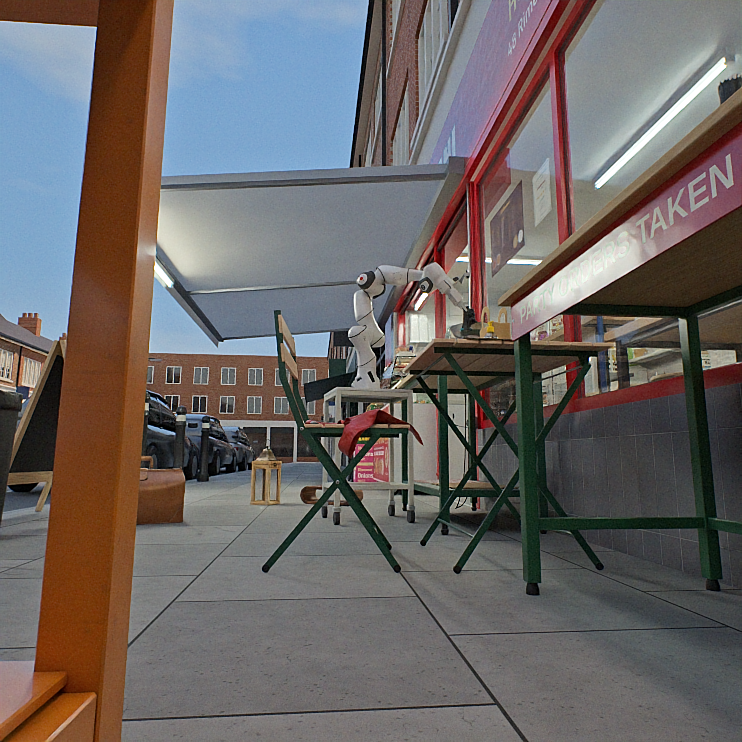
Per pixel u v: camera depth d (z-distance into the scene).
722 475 1.508
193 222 4.590
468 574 1.606
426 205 4.749
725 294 1.390
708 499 1.447
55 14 0.405
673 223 0.823
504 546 2.125
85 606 0.317
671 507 1.721
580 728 0.689
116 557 0.329
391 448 3.288
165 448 7.933
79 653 0.313
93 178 0.359
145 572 1.615
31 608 1.225
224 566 1.710
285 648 0.974
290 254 5.535
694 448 1.483
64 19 0.409
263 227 4.835
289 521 2.937
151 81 0.378
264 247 5.283
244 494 5.109
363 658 0.927
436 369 2.195
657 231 0.862
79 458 0.330
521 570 1.667
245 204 4.373
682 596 1.358
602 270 1.027
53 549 0.321
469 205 4.128
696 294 1.424
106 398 0.337
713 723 0.703
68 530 0.323
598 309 1.509
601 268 1.030
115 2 0.381
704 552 1.437
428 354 1.881
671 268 1.231
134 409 0.356
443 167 4.130
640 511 1.884
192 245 5.054
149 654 0.942
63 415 0.333
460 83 4.240
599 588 1.438
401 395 2.989
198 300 6.701
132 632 1.060
